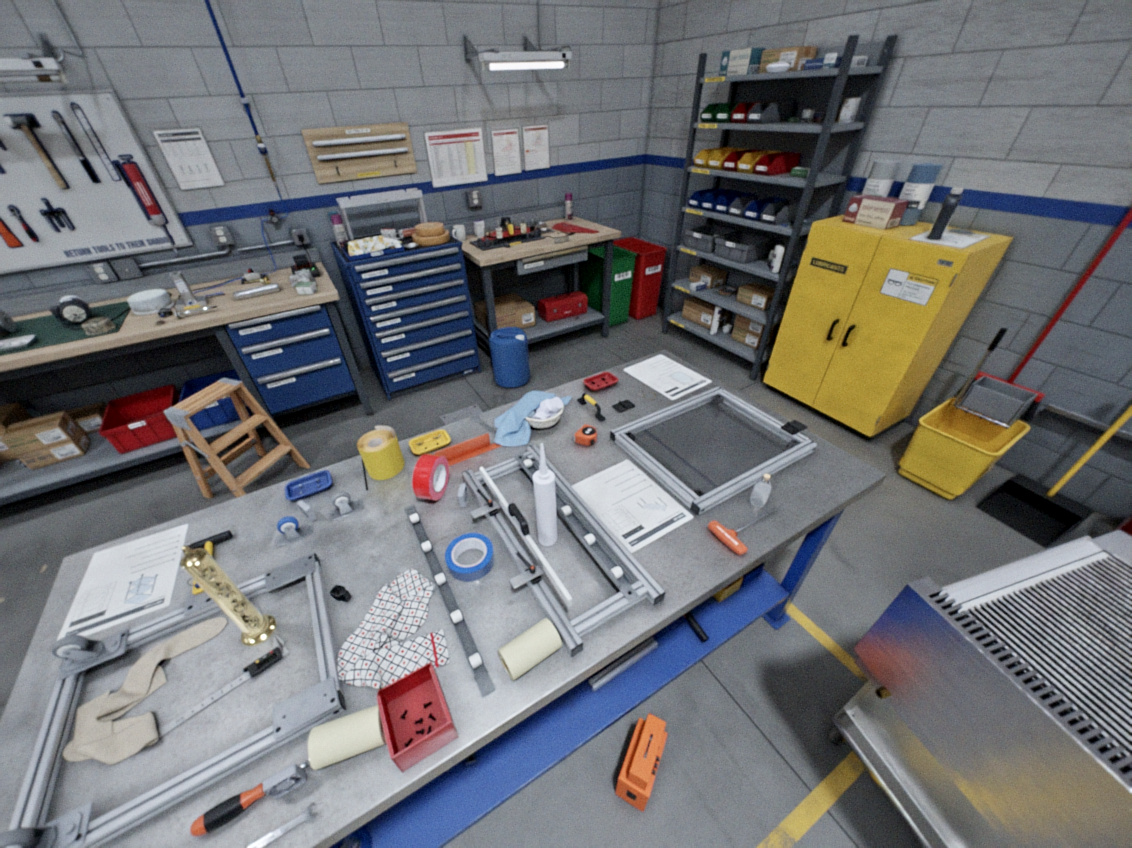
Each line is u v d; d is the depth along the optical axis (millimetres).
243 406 2463
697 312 3629
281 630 966
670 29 3274
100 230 2433
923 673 830
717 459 1346
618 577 985
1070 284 1981
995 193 2090
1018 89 1923
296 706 812
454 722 810
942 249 2005
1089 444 2098
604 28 3188
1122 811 589
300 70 2512
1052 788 663
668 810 1334
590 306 4201
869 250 2260
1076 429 2120
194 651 937
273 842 688
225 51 2285
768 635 1742
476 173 3262
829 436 2693
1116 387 1965
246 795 719
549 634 872
